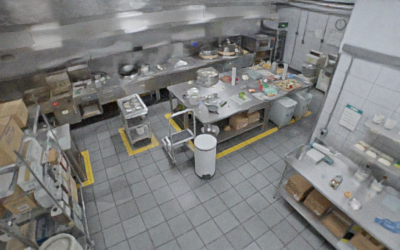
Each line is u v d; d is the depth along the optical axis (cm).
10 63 402.5
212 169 343.2
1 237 192.1
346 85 222.5
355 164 236.8
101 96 465.8
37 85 442.7
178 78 551.7
